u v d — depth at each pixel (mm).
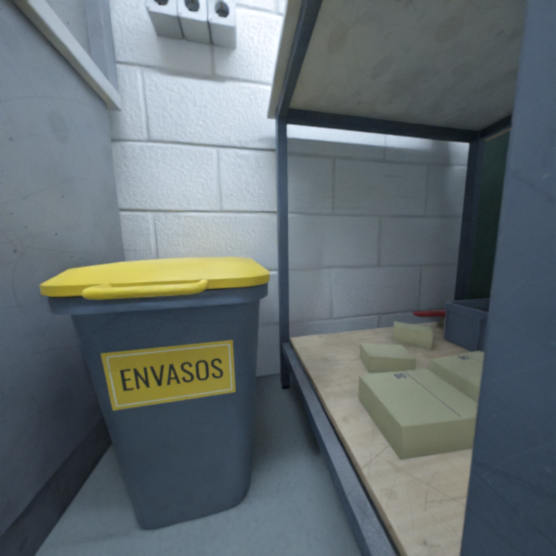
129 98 506
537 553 70
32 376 276
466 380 314
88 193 391
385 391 291
